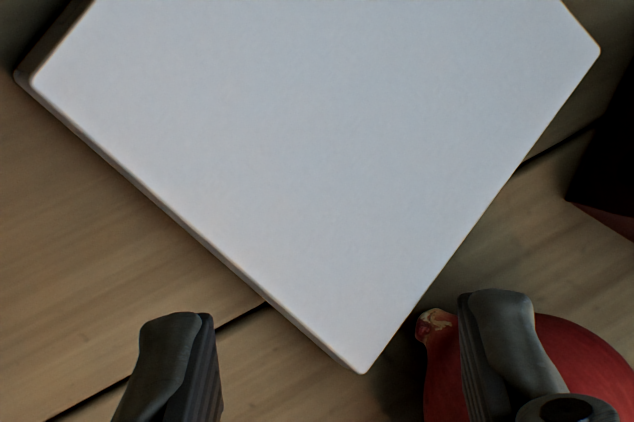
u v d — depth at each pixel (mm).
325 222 461
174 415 242
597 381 466
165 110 428
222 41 433
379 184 469
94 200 442
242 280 472
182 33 427
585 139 530
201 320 275
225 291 469
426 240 481
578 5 517
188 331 269
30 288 437
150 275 455
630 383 475
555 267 533
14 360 439
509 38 483
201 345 266
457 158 482
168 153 431
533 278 529
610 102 531
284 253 456
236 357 476
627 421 467
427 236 481
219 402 279
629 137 516
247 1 435
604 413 229
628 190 505
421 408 515
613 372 472
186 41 428
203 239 443
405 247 478
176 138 432
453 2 470
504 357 249
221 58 434
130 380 258
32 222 434
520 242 524
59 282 441
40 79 408
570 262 536
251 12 436
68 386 449
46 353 443
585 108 527
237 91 438
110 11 415
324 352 492
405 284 481
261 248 452
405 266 479
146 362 262
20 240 433
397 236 476
